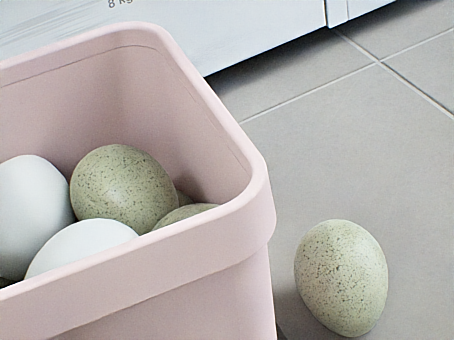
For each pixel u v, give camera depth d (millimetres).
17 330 469
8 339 470
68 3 770
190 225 475
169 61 605
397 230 728
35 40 773
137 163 603
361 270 633
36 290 461
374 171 782
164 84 639
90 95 645
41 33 772
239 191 550
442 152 787
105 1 784
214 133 558
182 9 820
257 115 863
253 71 913
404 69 880
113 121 661
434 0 959
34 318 469
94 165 605
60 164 664
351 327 633
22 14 757
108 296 478
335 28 949
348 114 842
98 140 665
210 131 566
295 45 935
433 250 707
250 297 525
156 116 662
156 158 684
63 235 523
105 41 628
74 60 627
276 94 880
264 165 501
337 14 898
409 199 751
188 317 515
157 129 669
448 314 661
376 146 805
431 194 752
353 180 777
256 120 855
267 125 848
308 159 805
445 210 736
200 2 825
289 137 831
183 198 662
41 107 636
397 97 850
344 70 892
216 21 841
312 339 662
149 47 629
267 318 548
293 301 690
